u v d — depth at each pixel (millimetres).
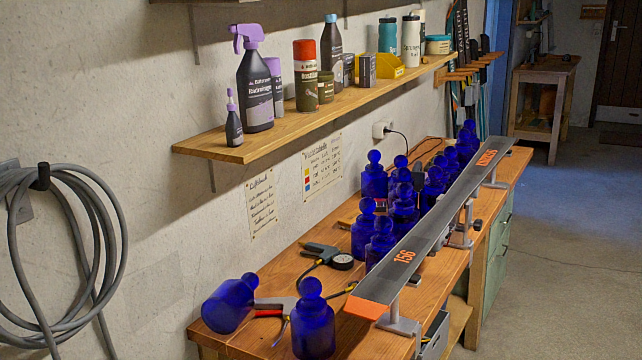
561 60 4964
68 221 1049
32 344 964
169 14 1190
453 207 1640
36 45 937
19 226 963
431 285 1543
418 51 2071
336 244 1797
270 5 1506
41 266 1014
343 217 1917
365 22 2042
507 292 2968
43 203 997
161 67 1194
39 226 997
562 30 5611
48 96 972
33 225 986
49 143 988
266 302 1460
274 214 1695
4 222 938
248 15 1429
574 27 5544
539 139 4755
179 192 1307
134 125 1153
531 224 3723
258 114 1301
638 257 3256
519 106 5298
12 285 969
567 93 5235
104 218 1045
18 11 901
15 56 908
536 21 4410
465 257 1684
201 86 1315
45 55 954
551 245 3438
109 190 1021
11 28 895
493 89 4680
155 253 1269
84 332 1125
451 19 2918
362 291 1224
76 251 1076
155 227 1255
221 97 1386
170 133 1249
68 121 1015
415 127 2726
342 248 1769
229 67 1395
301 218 1852
